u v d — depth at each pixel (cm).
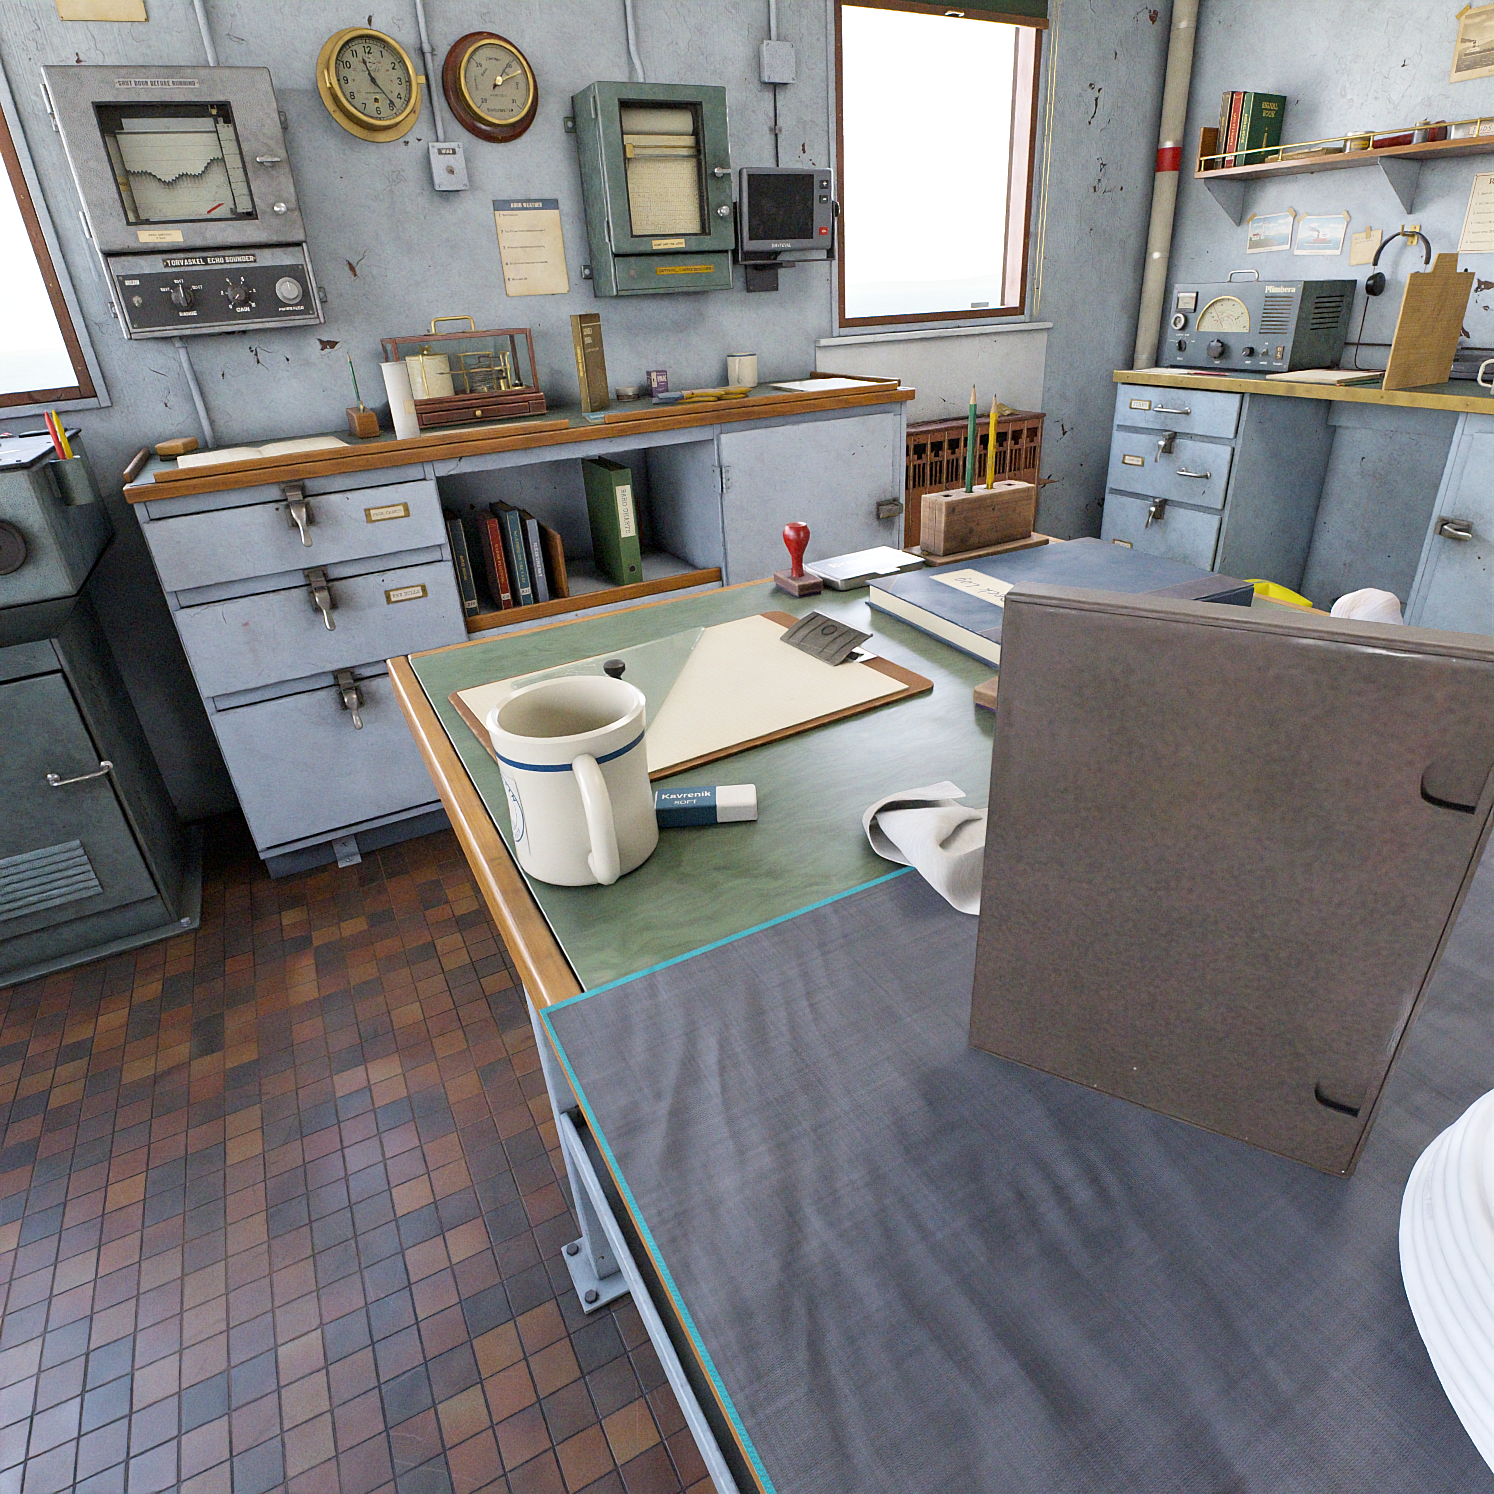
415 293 205.5
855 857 47.9
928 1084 33.9
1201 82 276.9
